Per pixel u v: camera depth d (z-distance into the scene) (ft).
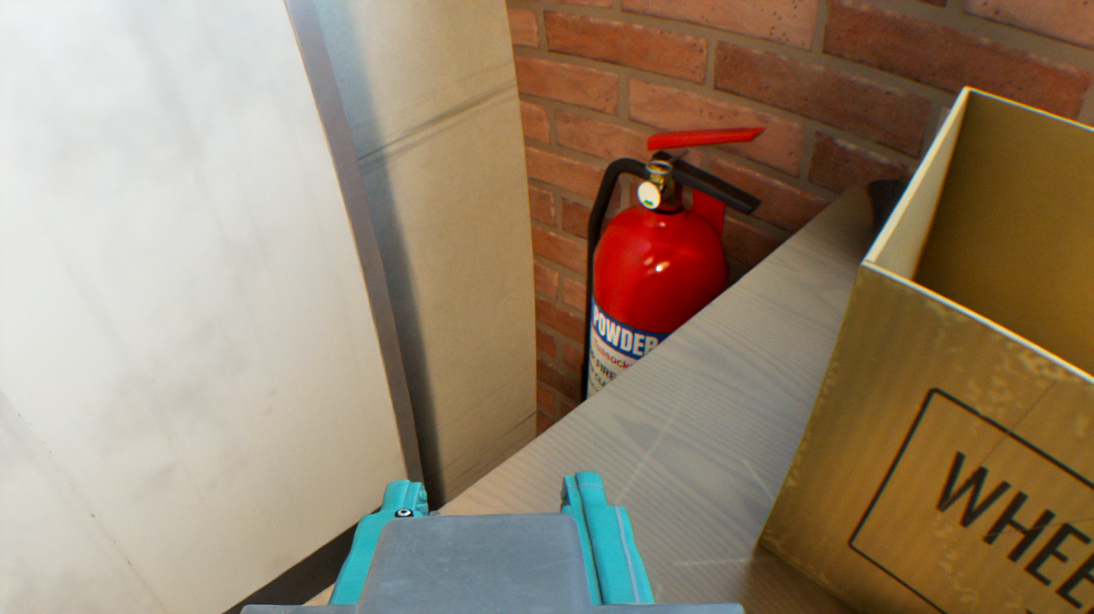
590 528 0.468
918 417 0.475
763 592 0.768
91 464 2.295
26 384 2.002
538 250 2.816
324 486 2.900
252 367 2.343
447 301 2.819
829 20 1.023
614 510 0.480
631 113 1.859
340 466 2.868
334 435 2.735
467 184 2.463
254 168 1.874
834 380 0.557
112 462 2.330
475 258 2.731
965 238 0.687
